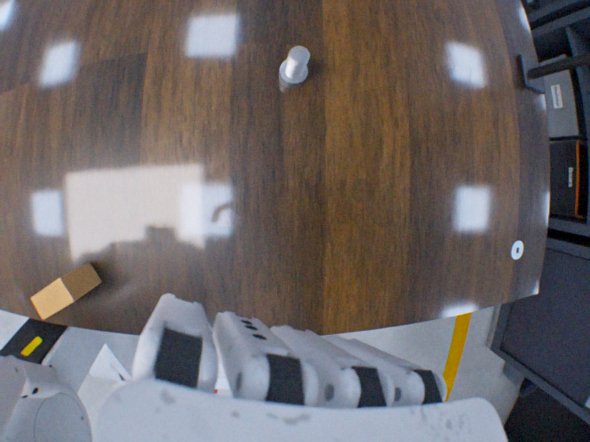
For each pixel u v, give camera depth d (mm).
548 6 694
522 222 382
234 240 327
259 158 320
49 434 162
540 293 1002
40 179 282
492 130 356
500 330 1236
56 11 247
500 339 1223
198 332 56
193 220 318
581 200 999
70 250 299
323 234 339
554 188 1048
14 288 287
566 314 822
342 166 333
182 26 288
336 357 67
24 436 120
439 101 340
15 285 287
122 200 304
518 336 1104
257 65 307
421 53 330
